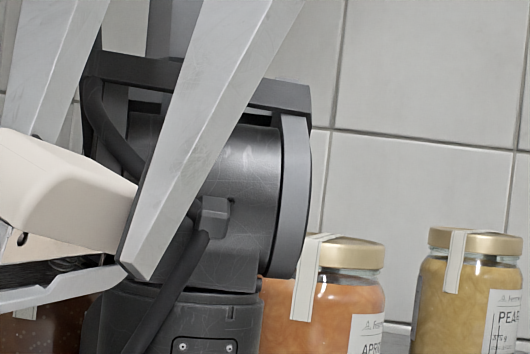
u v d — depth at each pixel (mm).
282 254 517
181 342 507
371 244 742
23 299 343
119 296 517
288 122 536
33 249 344
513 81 1085
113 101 529
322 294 703
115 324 518
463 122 1096
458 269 922
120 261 352
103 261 377
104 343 524
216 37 371
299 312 703
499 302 922
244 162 513
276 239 513
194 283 516
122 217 361
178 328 507
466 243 923
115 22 1173
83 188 340
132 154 497
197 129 361
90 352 564
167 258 514
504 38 1087
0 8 991
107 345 521
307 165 515
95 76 527
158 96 566
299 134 528
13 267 359
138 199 358
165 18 600
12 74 385
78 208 342
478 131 1093
